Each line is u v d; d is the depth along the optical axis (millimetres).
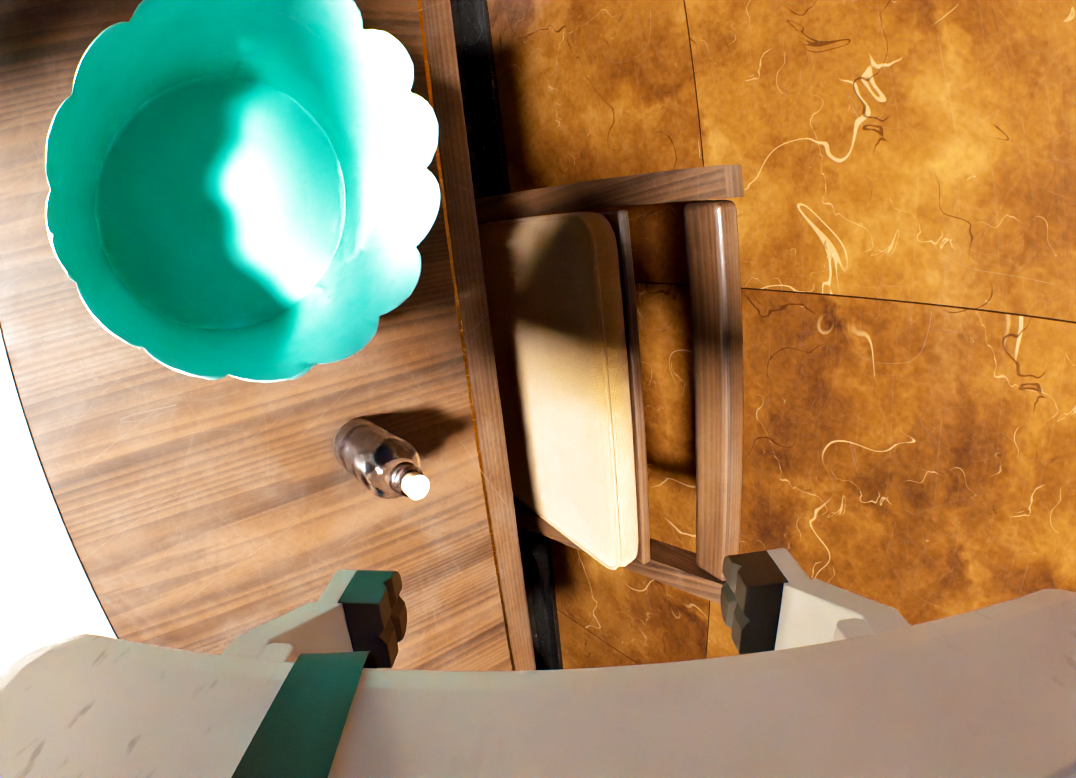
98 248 271
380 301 290
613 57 874
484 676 78
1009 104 436
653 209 907
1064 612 63
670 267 912
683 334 928
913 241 582
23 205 251
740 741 59
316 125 346
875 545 714
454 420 452
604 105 924
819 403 749
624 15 827
